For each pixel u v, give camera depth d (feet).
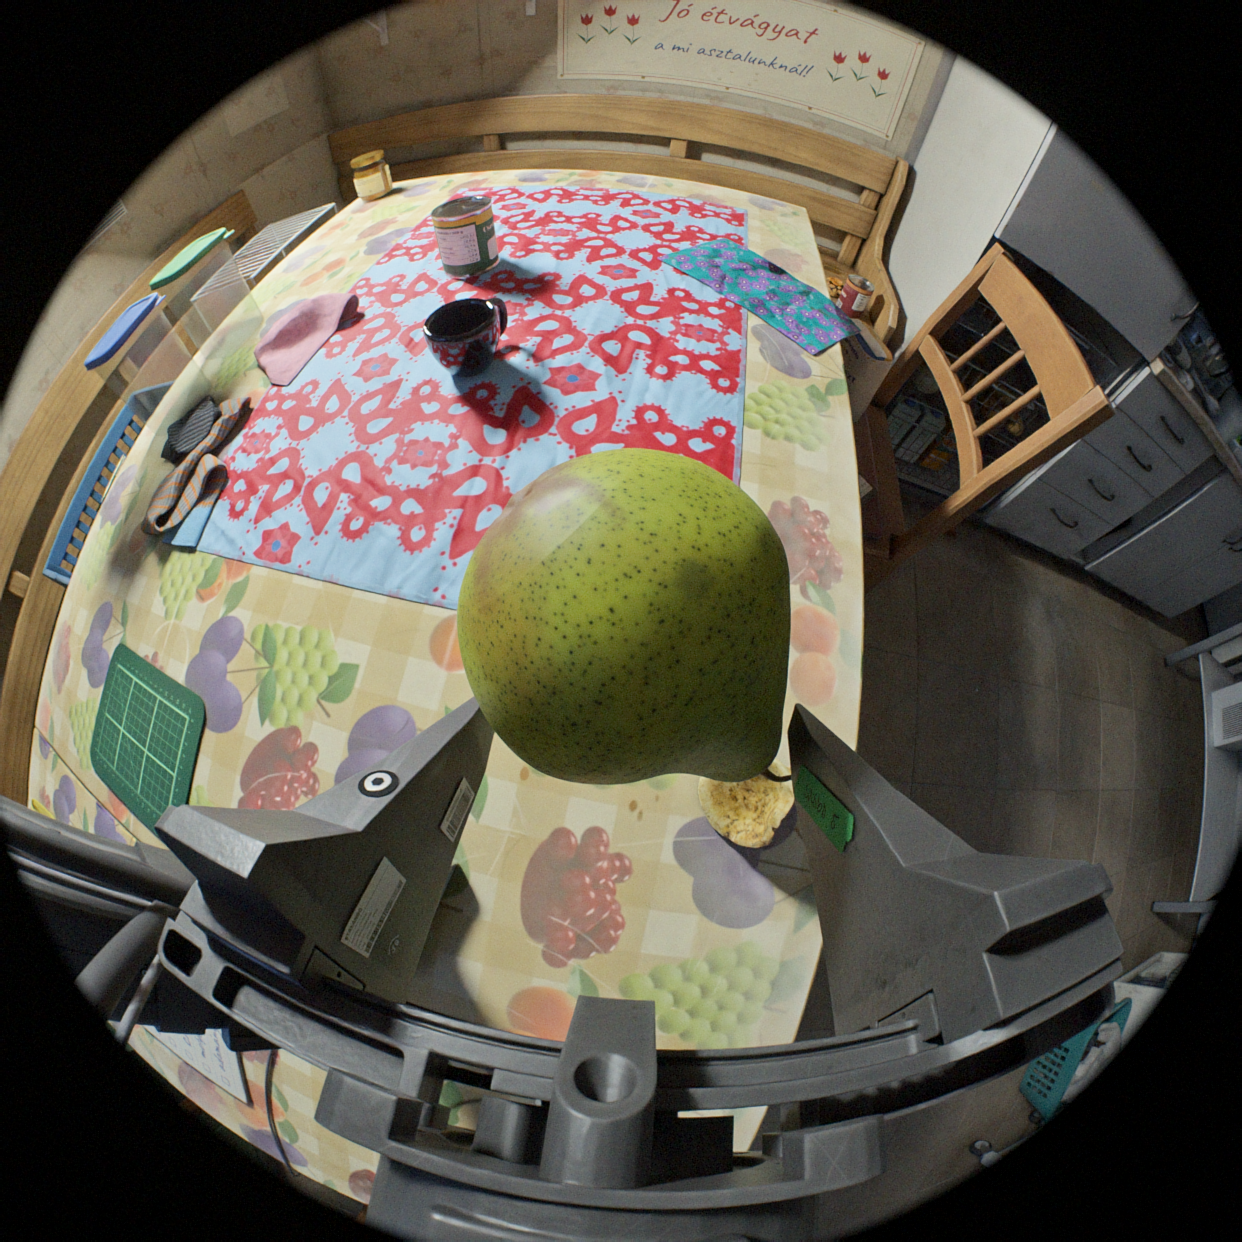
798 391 1.238
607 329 1.279
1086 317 1.873
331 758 0.848
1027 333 1.280
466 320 1.123
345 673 0.909
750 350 1.287
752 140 2.295
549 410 1.153
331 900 0.184
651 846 0.836
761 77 1.737
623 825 0.847
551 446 1.113
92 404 1.420
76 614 0.881
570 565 0.235
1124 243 0.833
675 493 0.251
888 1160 1.821
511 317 1.290
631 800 0.864
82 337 1.080
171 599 0.932
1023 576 3.982
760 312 1.344
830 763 0.290
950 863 0.183
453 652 0.939
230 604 0.940
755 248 1.556
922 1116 2.034
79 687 0.805
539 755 0.270
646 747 0.249
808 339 1.326
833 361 1.307
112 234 0.839
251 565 0.978
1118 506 2.675
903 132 1.795
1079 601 3.957
